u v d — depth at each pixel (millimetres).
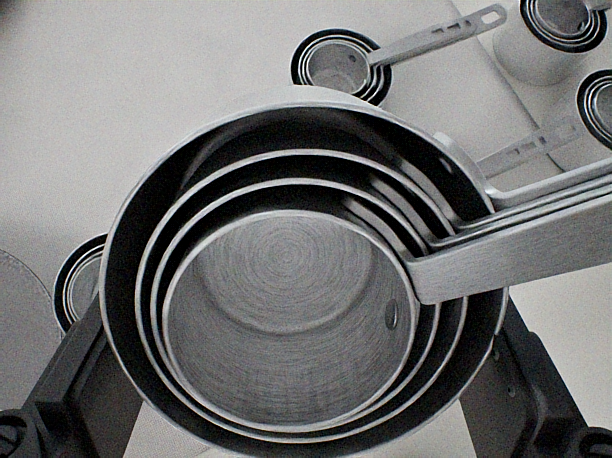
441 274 83
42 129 382
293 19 432
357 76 382
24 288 315
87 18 415
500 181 400
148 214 116
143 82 401
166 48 412
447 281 83
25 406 89
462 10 452
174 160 124
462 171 84
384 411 103
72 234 359
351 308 125
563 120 339
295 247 120
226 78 408
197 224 109
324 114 128
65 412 82
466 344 105
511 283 82
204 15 425
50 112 386
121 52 408
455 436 340
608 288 382
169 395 105
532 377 85
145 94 398
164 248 107
